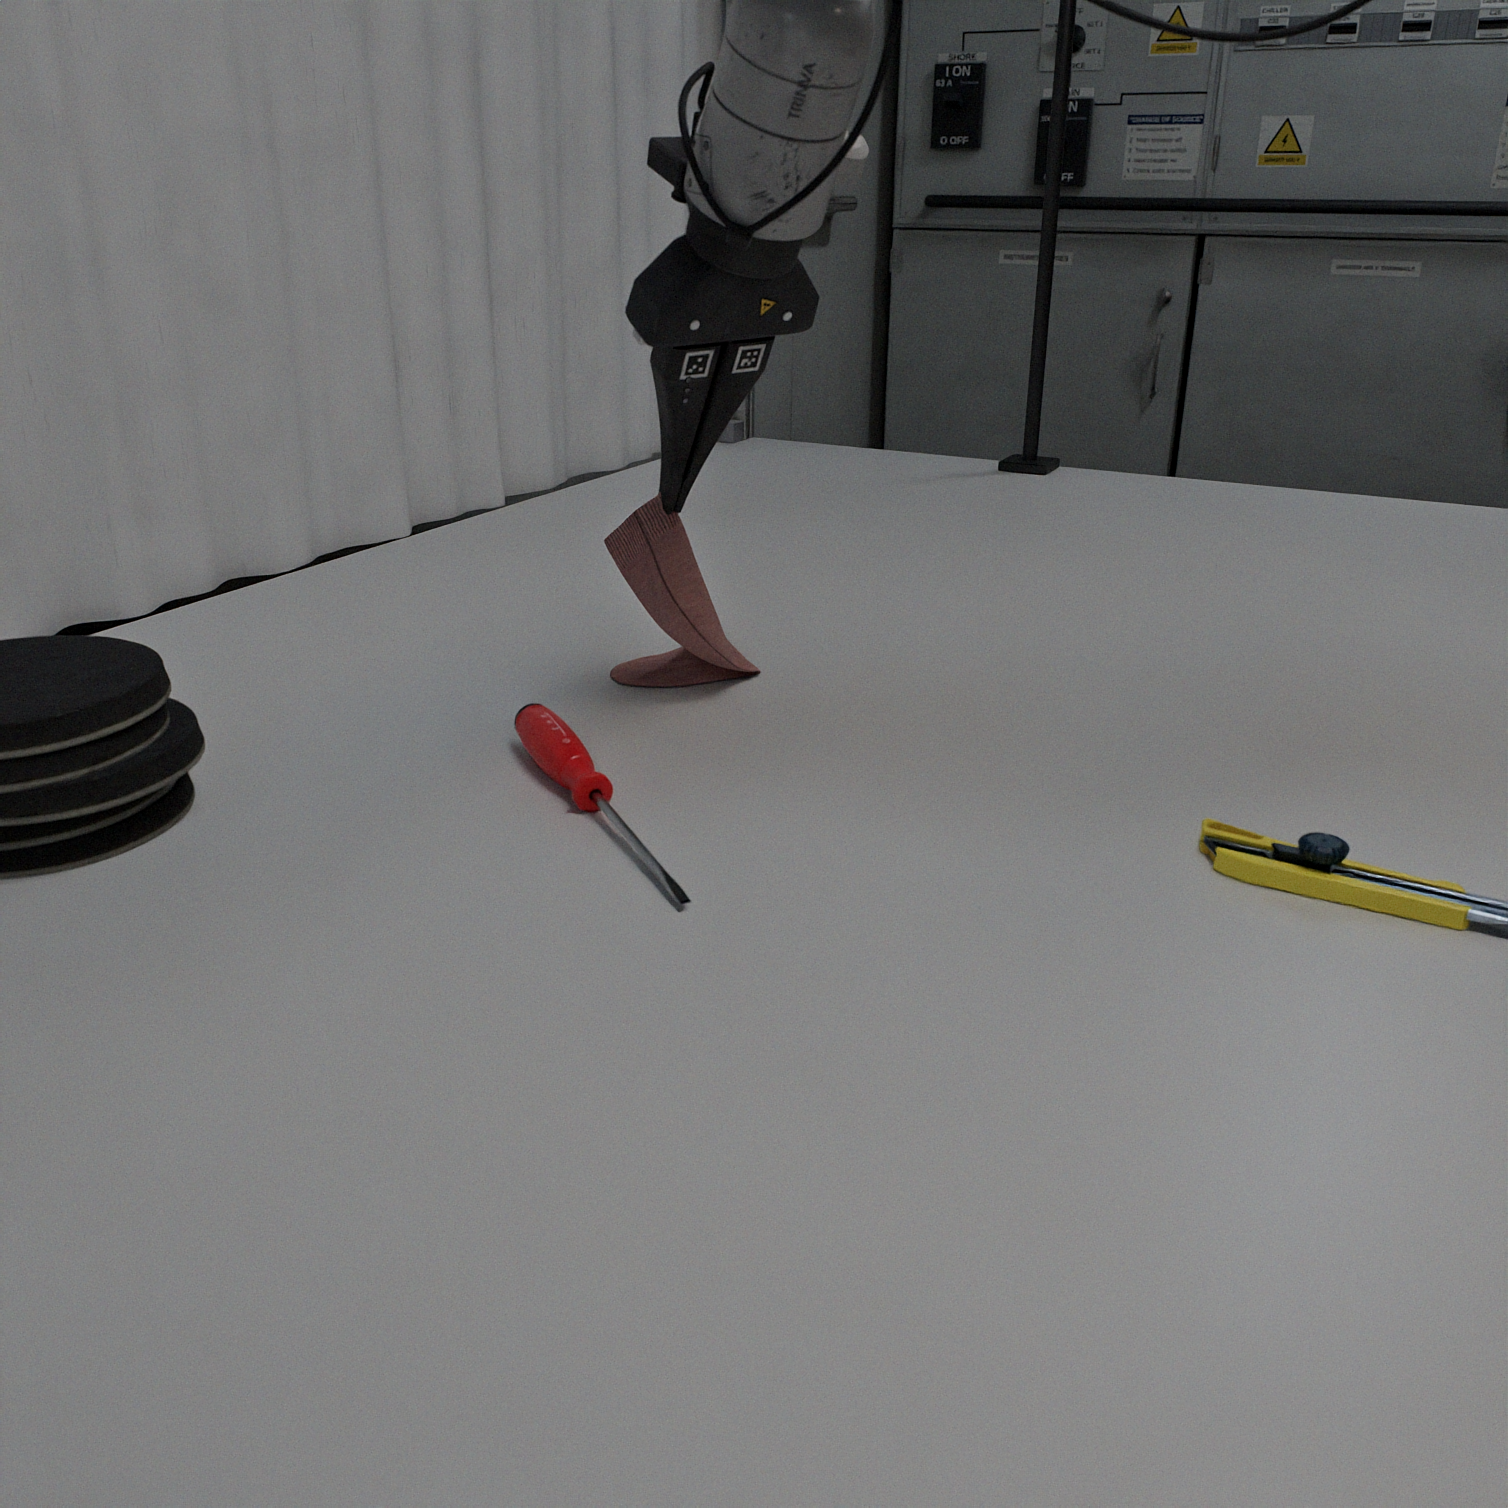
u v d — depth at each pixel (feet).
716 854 2.288
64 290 3.183
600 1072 1.721
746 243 2.254
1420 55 8.427
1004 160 9.700
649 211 5.359
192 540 3.654
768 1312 1.355
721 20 5.537
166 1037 1.782
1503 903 2.085
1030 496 5.013
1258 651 3.336
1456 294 8.760
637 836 2.349
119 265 3.339
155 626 3.435
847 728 2.830
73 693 2.221
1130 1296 1.380
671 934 2.041
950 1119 1.640
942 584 3.877
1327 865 2.171
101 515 3.384
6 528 3.172
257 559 3.875
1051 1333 1.334
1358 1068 1.745
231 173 3.523
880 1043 1.785
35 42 3.005
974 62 9.570
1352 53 8.578
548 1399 1.255
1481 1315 1.361
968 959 1.983
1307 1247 1.447
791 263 2.382
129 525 3.437
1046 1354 1.310
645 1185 1.526
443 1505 1.153
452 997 1.876
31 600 3.272
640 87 5.126
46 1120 1.622
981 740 2.776
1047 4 9.234
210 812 2.421
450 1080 1.702
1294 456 9.507
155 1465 1.187
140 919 2.067
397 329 4.258
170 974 1.924
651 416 5.683
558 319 4.954
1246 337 9.387
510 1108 1.651
